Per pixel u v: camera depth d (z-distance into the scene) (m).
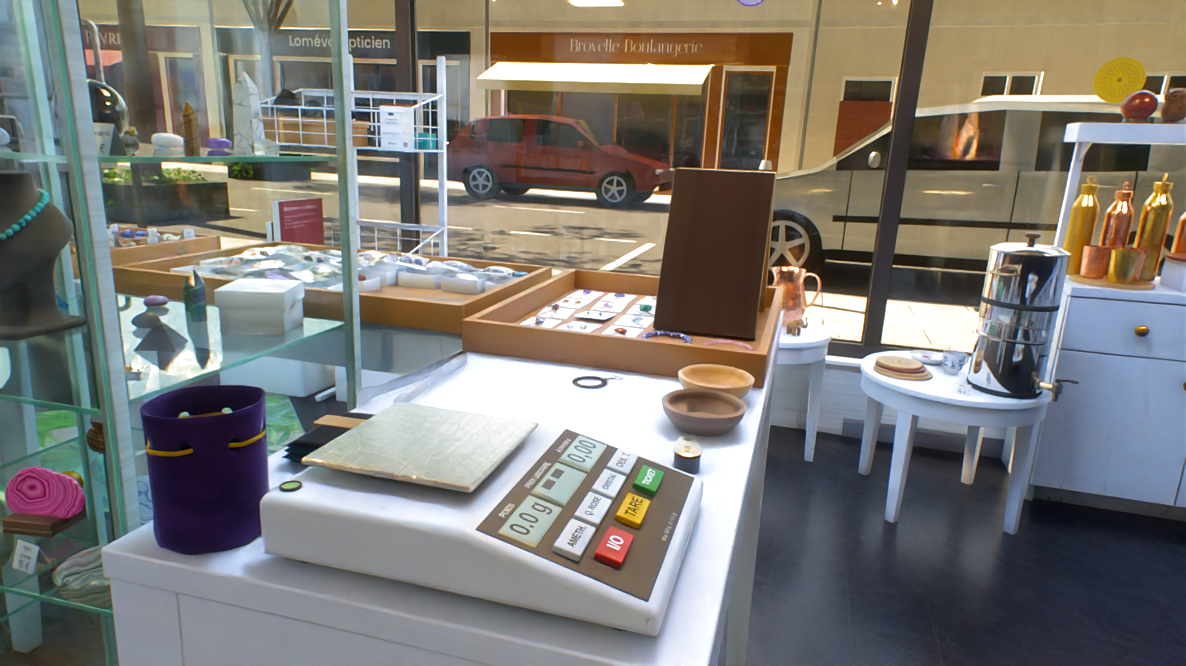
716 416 0.717
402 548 0.454
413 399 0.803
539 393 0.839
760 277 1.089
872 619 1.779
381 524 0.455
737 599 1.439
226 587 0.480
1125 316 2.230
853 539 2.138
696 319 1.101
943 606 1.846
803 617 1.772
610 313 1.217
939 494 2.450
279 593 0.469
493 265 1.452
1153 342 2.226
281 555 0.483
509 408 0.789
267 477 0.528
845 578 1.942
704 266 1.111
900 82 2.638
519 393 0.837
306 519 0.469
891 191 2.710
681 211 1.134
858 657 1.645
